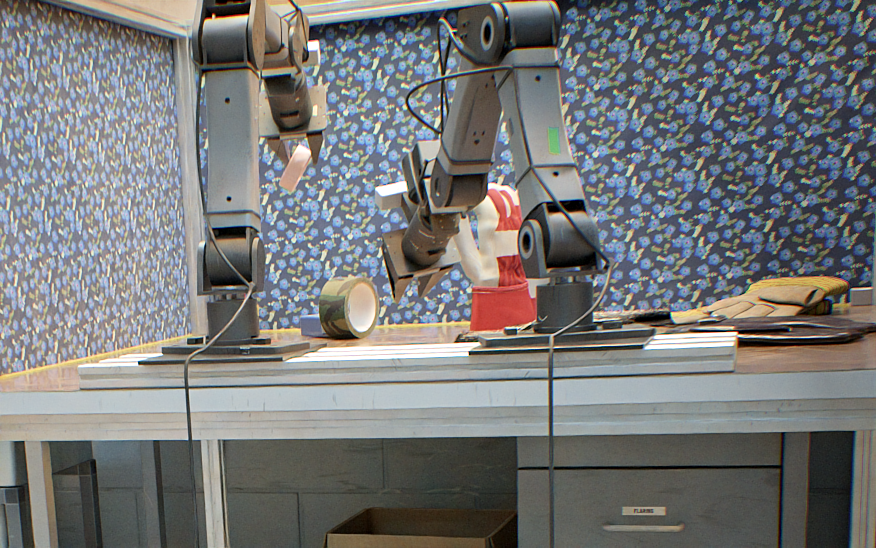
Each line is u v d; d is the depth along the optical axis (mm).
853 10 2300
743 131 2385
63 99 2238
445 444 3485
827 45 2321
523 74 1697
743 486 2602
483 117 1850
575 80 2452
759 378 1546
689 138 2414
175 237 2669
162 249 2612
